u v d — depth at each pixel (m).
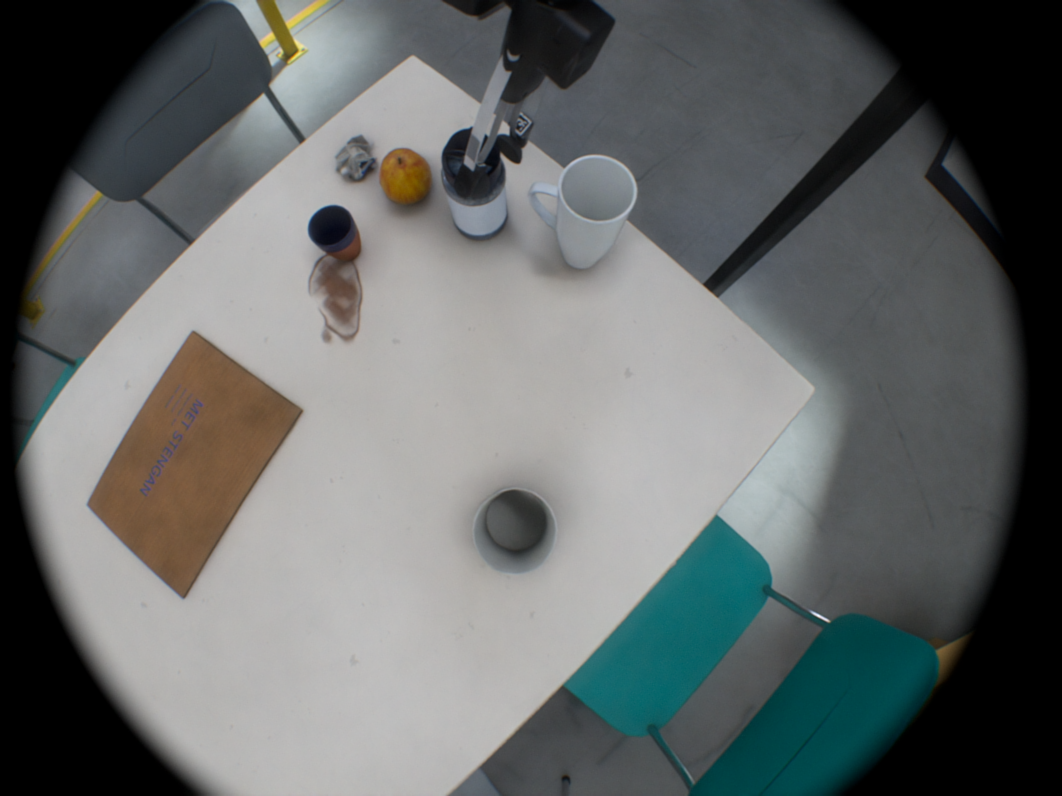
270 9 1.319
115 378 0.576
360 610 0.527
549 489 0.550
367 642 0.521
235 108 0.783
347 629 0.523
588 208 0.559
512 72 0.324
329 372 0.575
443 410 0.567
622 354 0.578
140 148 0.697
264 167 1.455
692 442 0.559
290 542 0.540
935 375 1.325
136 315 0.591
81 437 0.562
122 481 0.548
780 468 1.281
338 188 0.620
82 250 1.417
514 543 0.536
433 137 0.632
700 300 0.589
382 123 0.638
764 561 0.810
